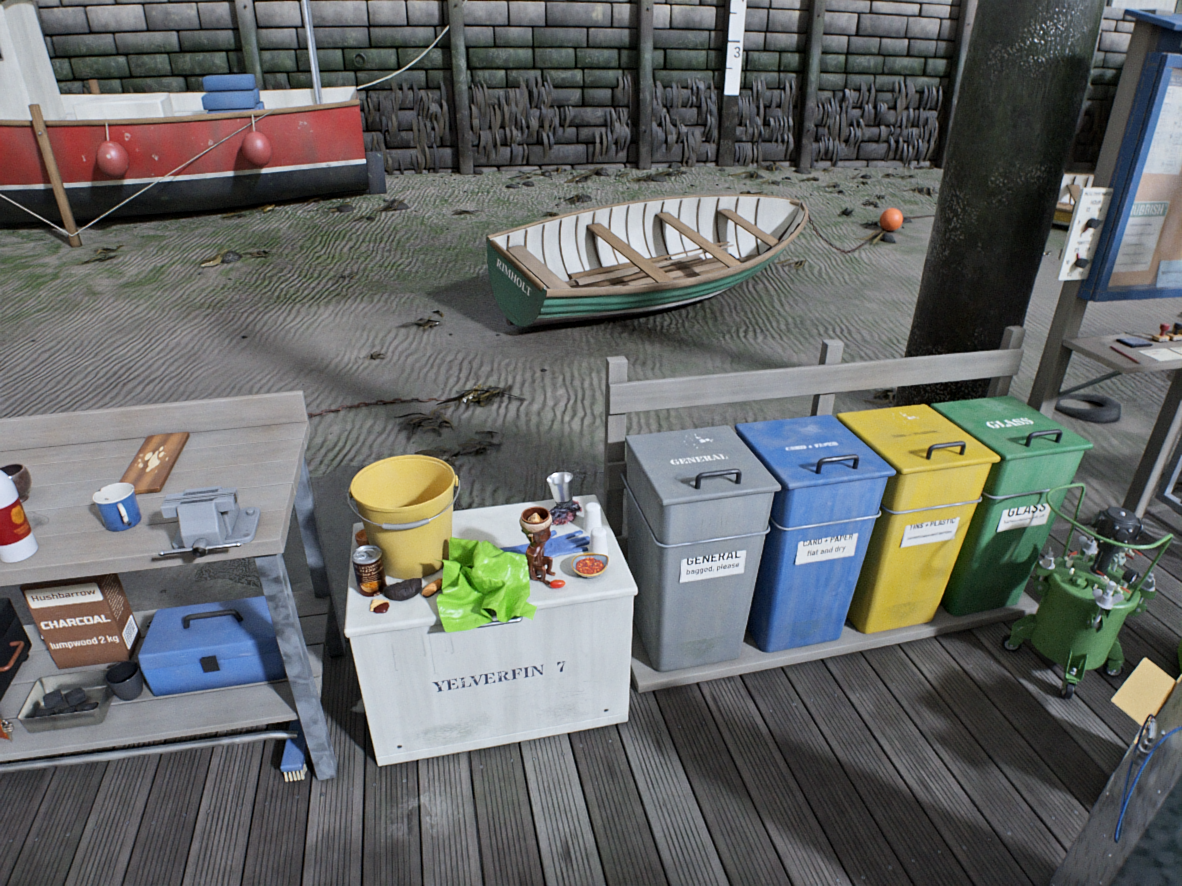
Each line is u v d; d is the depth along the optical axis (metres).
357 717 2.195
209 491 1.507
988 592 2.523
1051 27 2.244
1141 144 2.155
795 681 2.342
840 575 2.287
